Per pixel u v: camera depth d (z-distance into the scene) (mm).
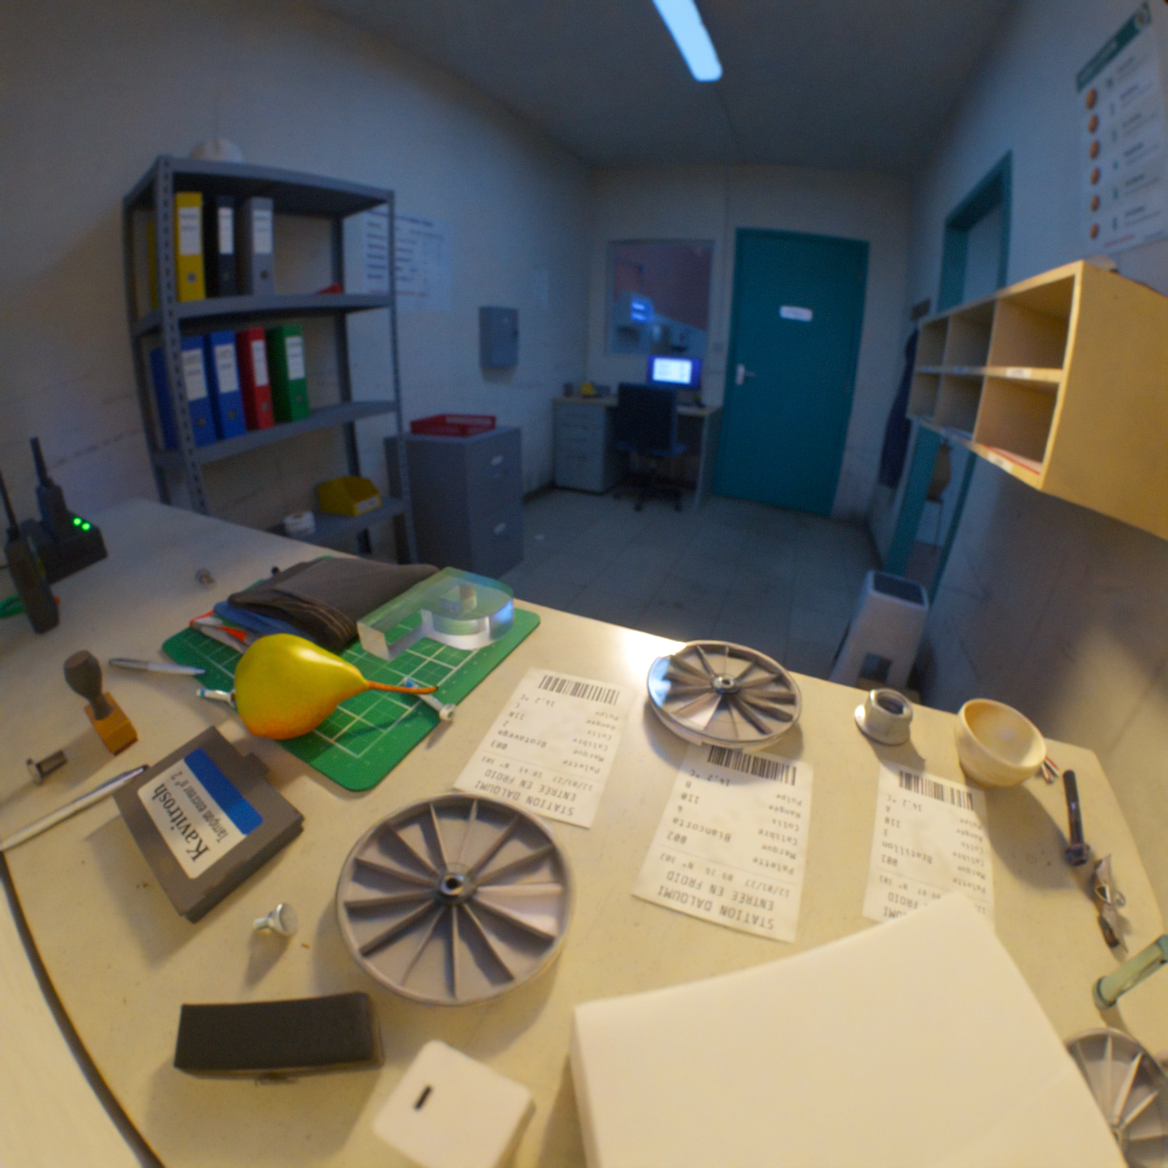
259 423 1258
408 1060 131
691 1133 73
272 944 163
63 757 220
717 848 222
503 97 1858
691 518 3350
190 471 1061
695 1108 79
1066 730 641
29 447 792
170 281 819
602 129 2291
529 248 2688
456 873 194
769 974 112
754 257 2919
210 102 804
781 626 2105
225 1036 111
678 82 1633
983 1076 67
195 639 362
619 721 306
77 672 218
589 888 206
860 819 231
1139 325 280
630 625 2091
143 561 522
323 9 874
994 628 1068
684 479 3985
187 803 207
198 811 204
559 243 2972
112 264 825
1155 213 297
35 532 484
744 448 3643
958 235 1526
